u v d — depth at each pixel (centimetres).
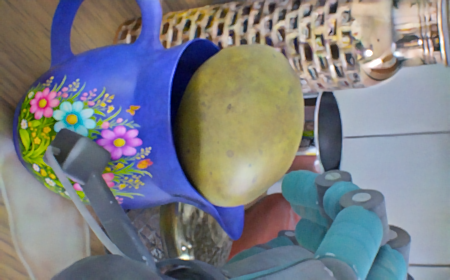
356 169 75.9
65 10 39.4
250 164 34.9
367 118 78.5
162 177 35.7
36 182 42.4
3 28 40.5
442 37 41.5
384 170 74.4
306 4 44.8
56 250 43.8
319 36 43.8
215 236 47.2
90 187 34.2
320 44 43.8
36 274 42.0
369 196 20.2
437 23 41.4
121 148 35.5
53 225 43.5
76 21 47.1
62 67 38.6
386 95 79.0
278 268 17.0
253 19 46.2
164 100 34.1
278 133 35.2
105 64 36.9
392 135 76.3
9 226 40.1
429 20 41.9
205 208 38.0
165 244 45.5
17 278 40.4
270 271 16.8
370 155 76.0
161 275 32.5
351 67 43.7
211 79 36.0
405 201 71.6
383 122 77.4
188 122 35.7
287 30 44.6
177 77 43.1
